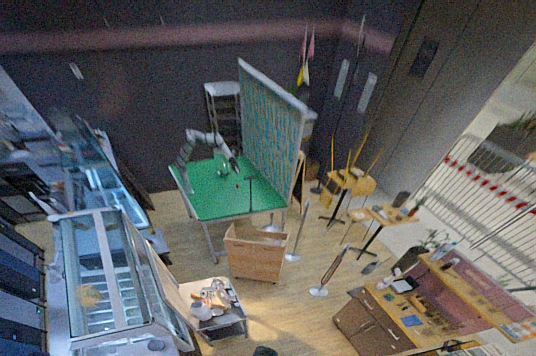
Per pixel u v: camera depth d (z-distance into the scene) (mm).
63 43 2125
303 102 2969
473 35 2237
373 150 3731
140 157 3219
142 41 2237
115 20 2087
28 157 2621
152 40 2248
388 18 2106
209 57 2469
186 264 3025
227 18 2248
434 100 2729
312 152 3843
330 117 3191
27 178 2876
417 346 1531
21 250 2694
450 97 2586
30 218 3359
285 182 2238
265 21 2332
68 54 2199
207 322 1818
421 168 3180
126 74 2425
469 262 1317
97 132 2743
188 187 2381
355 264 3064
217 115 2989
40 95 2404
